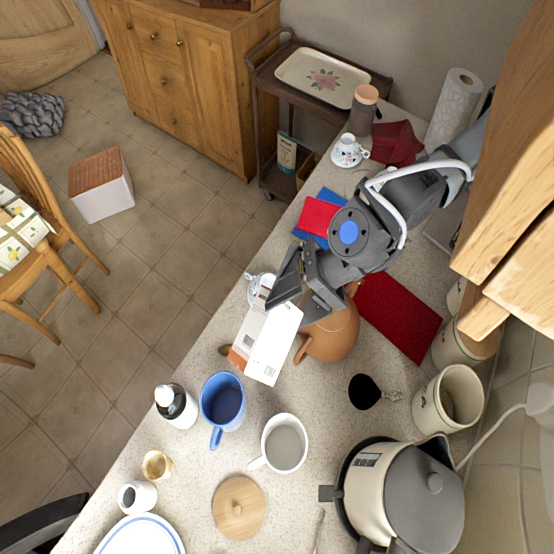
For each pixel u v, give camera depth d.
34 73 2.571
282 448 0.594
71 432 1.391
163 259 1.847
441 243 0.817
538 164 0.098
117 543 0.504
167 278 1.791
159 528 0.512
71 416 1.424
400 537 0.358
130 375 1.538
